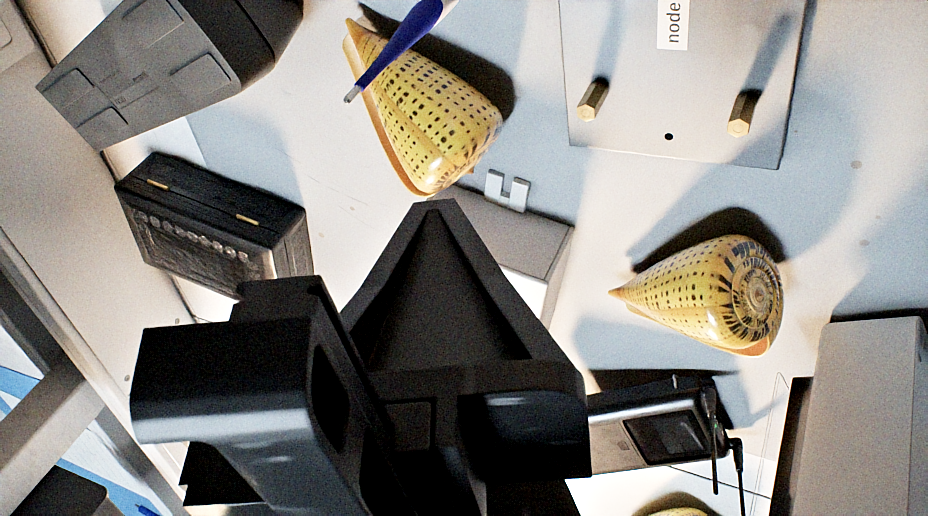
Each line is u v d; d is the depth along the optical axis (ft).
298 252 1.665
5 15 1.475
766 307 1.125
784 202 1.117
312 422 0.222
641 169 1.181
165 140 1.666
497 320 0.464
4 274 1.720
